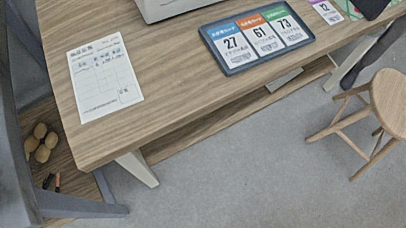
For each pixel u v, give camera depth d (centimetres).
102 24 45.1
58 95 39.6
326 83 121.8
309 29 44.1
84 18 45.8
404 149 114.3
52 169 91.1
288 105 122.9
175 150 95.0
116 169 110.5
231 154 113.7
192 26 44.9
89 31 44.5
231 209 104.8
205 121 99.3
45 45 43.5
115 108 38.8
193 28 44.7
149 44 43.3
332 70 114.0
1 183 28.2
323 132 104.0
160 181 109.0
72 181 89.7
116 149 36.6
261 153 114.0
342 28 46.2
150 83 40.5
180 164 111.8
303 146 115.2
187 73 41.3
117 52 42.7
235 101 102.6
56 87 40.2
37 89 104.5
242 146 115.1
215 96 39.8
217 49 42.7
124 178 109.1
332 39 44.9
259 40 43.3
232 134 117.2
